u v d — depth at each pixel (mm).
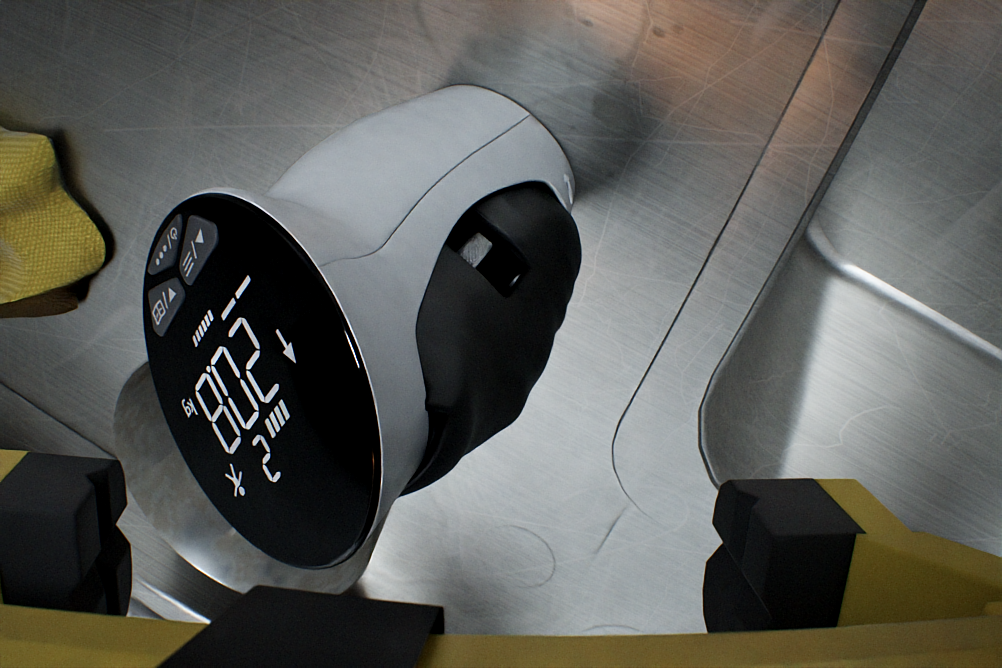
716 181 284
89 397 415
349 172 222
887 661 51
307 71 309
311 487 179
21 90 351
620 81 279
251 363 183
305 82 312
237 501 194
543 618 386
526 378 226
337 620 51
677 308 307
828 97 260
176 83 327
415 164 237
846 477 365
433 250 217
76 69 338
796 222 280
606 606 372
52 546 84
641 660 51
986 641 53
